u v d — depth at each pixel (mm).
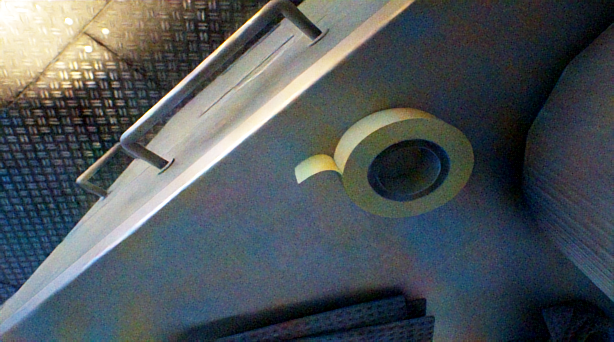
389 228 187
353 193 150
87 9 846
